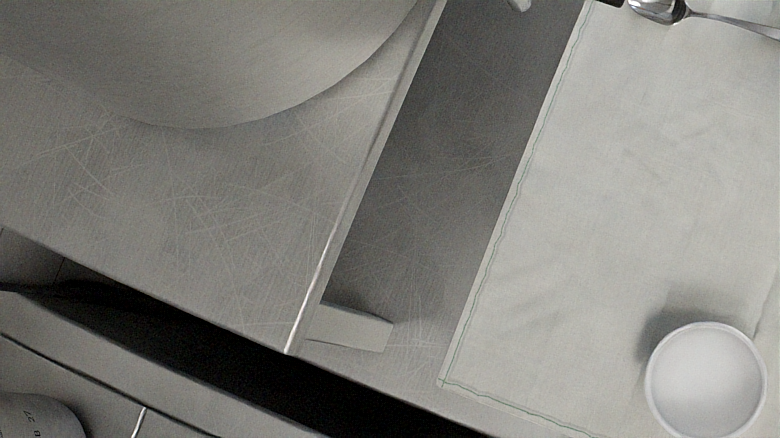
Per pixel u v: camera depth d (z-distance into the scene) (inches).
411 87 33.47
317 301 24.07
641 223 32.38
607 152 32.94
